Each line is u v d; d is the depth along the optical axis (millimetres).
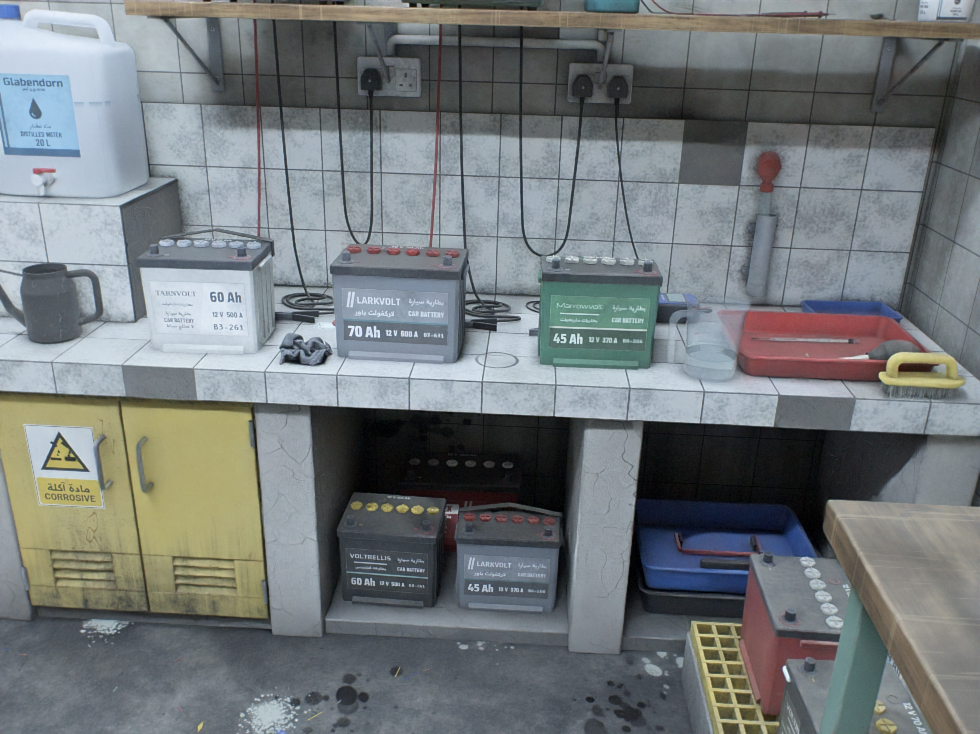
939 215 2074
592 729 1811
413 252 1842
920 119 2070
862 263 2193
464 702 1873
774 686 1613
